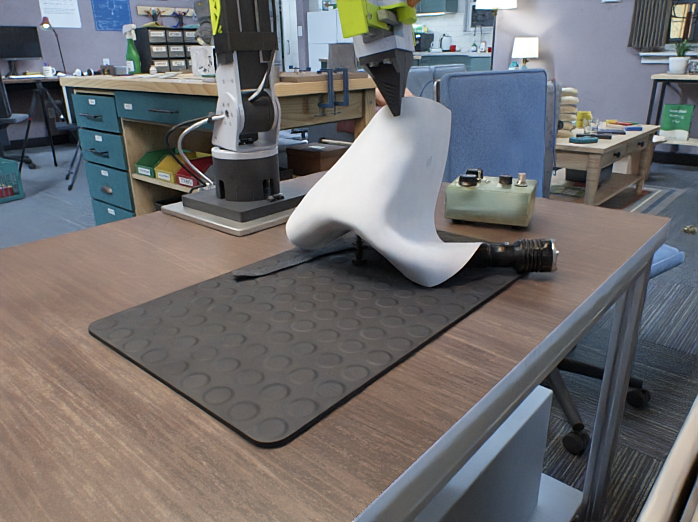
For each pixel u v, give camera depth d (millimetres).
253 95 721
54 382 395
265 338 442
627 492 1242
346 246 638
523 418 782
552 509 913
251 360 411
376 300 506
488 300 511
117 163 2365
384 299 508
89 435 339
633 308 774
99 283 564
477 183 723
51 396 379
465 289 526
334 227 547
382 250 516
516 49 5048
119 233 721
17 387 389
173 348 429
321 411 352
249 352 422
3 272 597
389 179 527
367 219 516
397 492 305
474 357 418
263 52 720
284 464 313
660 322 2002
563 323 474
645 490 1247
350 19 448
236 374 393
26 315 497
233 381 385
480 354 422
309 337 443
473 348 431
